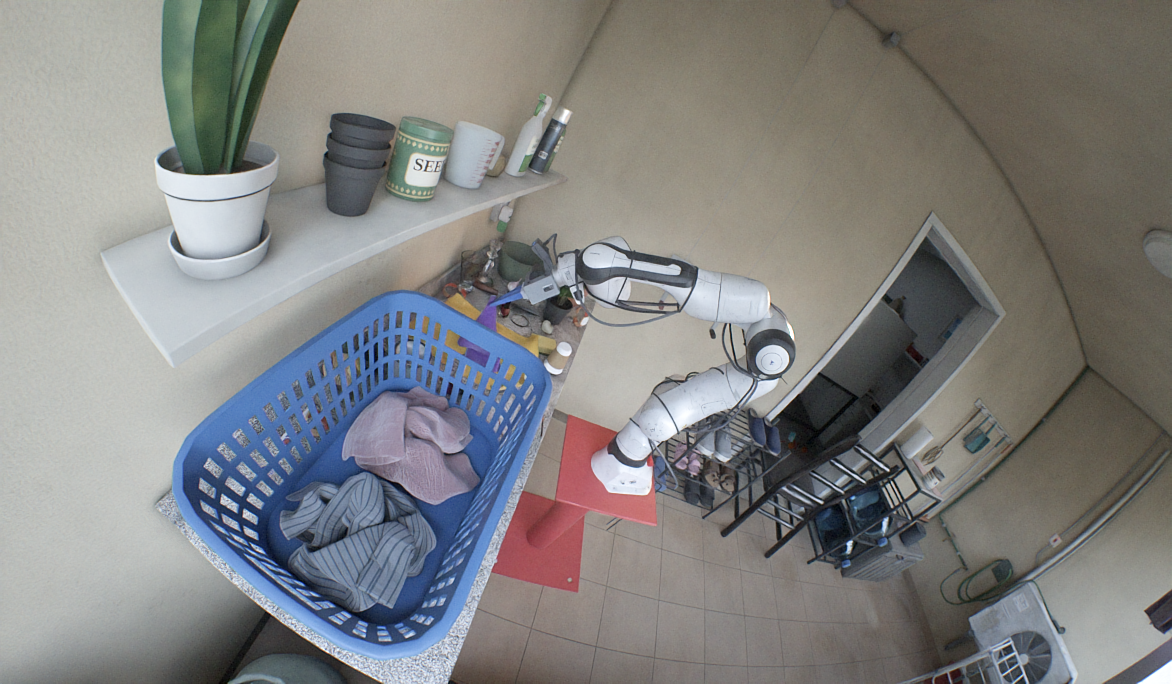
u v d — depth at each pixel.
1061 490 0.970
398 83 0.453
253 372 0.421
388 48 0.381
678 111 1.209
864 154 1.109
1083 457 0.885
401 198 0.495
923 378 1.627
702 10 0.993
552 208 1.485
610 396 1.906
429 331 0.692
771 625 1.338
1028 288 1.081
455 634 0.397
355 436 0.565
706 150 1.260
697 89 1.153
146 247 0.163
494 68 0.693
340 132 0.307
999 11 0.334
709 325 1.608
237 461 0.303
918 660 1.173
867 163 1.122
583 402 1.961
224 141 0.183
